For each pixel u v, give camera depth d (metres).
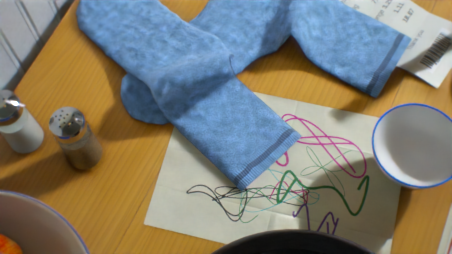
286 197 0.667
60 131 0.614
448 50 0.727
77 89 0.728
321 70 0.726
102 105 0.718
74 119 0.616
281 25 0.731
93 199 0.675
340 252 0.609
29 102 0.723
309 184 0.672
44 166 0.692
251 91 0.711
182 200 0.670
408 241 0.645
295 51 0.737
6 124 0.634
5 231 0.626
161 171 0.684
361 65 0.716
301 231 0.585
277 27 0.736
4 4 0.694
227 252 0.593
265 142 0.684
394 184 0.668
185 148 0.693
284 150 0.679
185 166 0.685
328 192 0.668
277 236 0.593
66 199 0.676
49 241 0.616
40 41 0.796
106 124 0.709
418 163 0.662
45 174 0.688
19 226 0.623
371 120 0.698
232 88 0.708
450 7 0.753
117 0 0.763
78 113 0.622
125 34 0.742
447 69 0.720
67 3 0.814
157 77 0.682
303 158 0.684
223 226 0.657
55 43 0.753
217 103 0.703
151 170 0.685
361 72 0.713
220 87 0.703
